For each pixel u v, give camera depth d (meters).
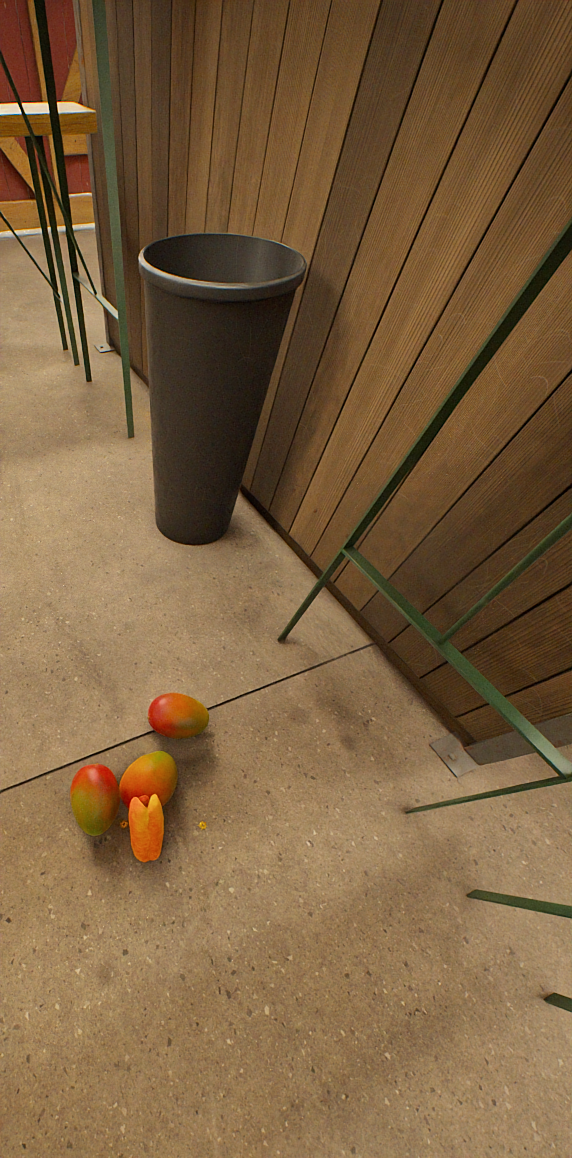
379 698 0.664
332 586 0.770
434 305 0.427
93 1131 0.404
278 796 0.579
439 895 0.517
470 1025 0.451
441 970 0.476
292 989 0.465
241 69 0.525
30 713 0.640
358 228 0.467
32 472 0.968
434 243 0.406
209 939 0.488
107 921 0.496
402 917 0.503
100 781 0.476
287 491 0.770
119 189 0.905
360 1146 0.401
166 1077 0.425
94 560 0.818
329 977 0.471
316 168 0.484
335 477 0.646
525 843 0.551
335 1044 0.441
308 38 0.439
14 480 0.951
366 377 0.530
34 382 1.197
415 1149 0.401
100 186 0.977
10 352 1.297
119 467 0.984
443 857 0.540
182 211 0.737
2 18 1.461
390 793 0.583
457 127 0.358
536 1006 0.460
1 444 1.027
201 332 0.483
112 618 0.742
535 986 0.470
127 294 1.066
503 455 0.421
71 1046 0.436
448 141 0.367
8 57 1.532
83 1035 0.441
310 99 0.462
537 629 0.456
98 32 0.533
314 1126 0.408
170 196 0.751
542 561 0.425
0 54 0.594
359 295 0.496
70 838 0.545
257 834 0.551
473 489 0.461
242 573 0.806
